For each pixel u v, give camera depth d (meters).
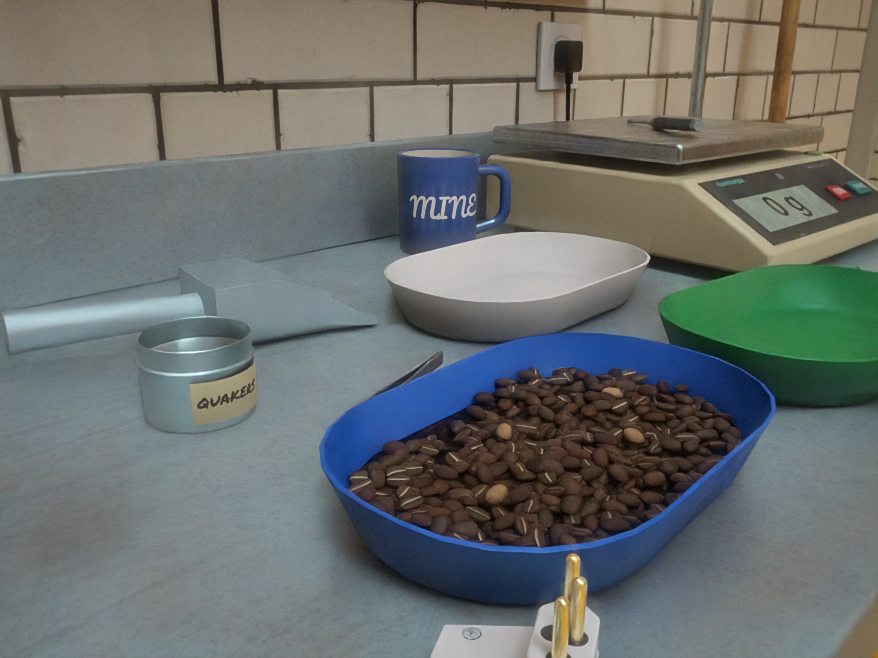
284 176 0.749
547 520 0.313
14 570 0.306
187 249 0.697
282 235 0.763
